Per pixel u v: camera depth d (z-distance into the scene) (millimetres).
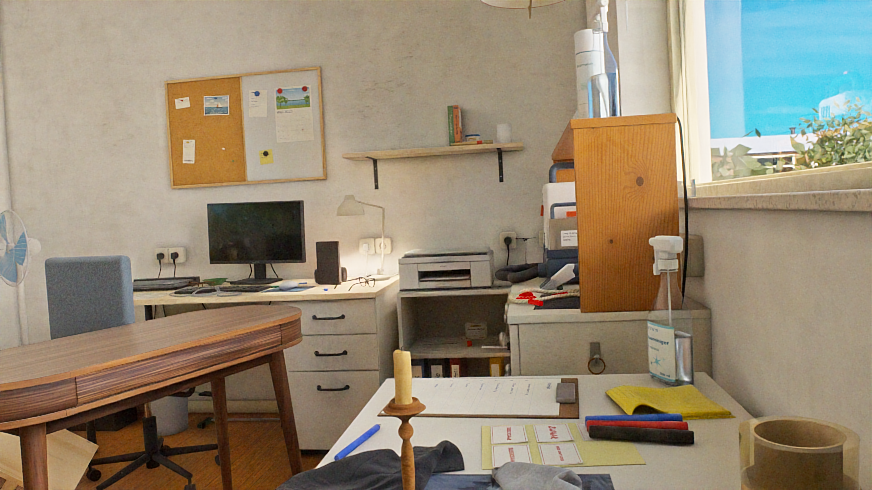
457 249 3184
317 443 2854
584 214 1298
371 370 2813
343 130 3461
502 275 1944
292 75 3470
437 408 1043
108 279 2354
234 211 3408
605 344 1307
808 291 820
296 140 3485
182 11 3548
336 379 2827
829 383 769
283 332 2040
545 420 969
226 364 1823
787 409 903
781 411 926
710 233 1257
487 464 810
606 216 1292
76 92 3658
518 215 3360
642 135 1275
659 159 1273
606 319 1301
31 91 3697
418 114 3403
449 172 3397
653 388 1058
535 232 3353
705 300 1314
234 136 3531
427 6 3368
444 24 3361
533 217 3351
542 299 1478
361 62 3429
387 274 3469
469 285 2991
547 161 3327
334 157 3475
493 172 3366
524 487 701
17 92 3710
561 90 3299
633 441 862
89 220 3687
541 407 1019
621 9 2273
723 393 1048
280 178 3508
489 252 3115
